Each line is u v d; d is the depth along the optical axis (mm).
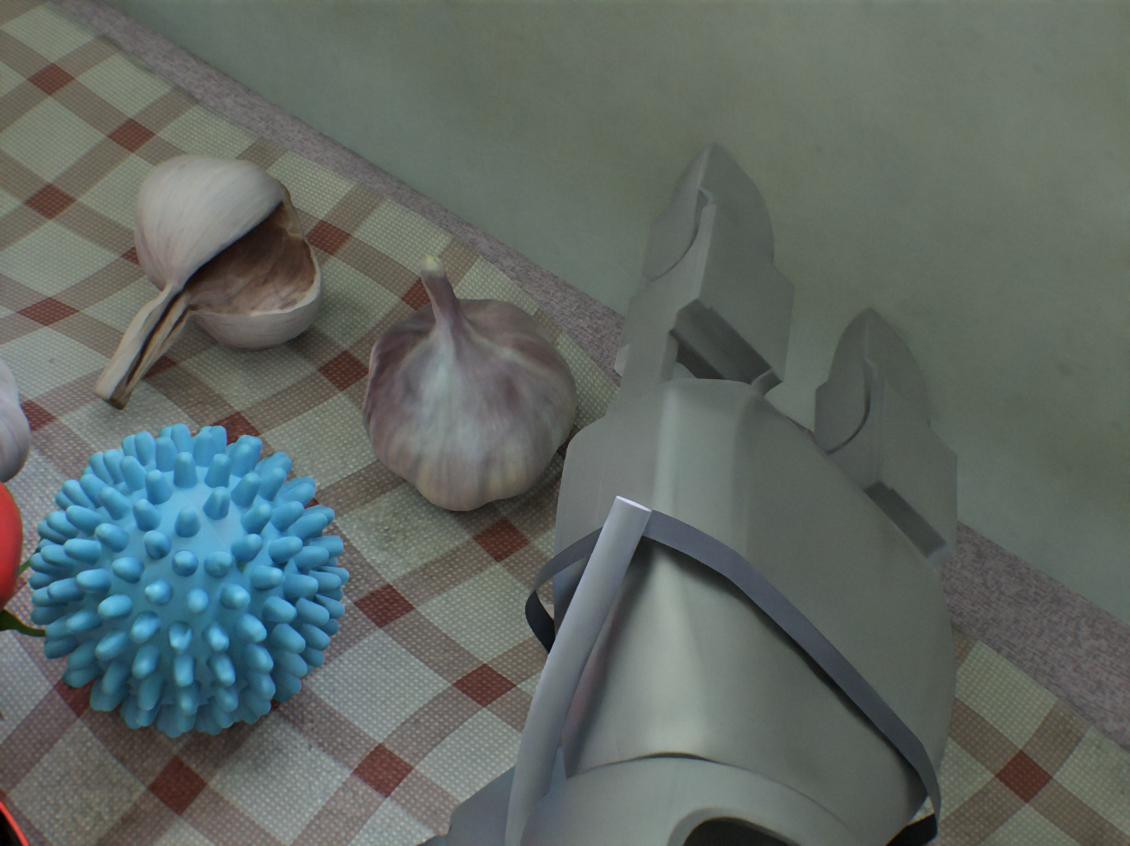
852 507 348
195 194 459
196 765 426
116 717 431
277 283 475
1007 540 560
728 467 325
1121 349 485
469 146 605
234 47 654
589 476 334
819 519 337
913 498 386
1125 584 540
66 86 558
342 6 601
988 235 489
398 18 587
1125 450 506
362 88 622
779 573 319
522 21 551
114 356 475
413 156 628
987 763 446
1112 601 548
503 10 553
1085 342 491
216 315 471
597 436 341
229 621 388
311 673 444
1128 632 477
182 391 492
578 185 582
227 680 386
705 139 533
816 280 541
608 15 526
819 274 539
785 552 324
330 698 440
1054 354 501
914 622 346
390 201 542
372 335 510
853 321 440
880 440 389
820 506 339
